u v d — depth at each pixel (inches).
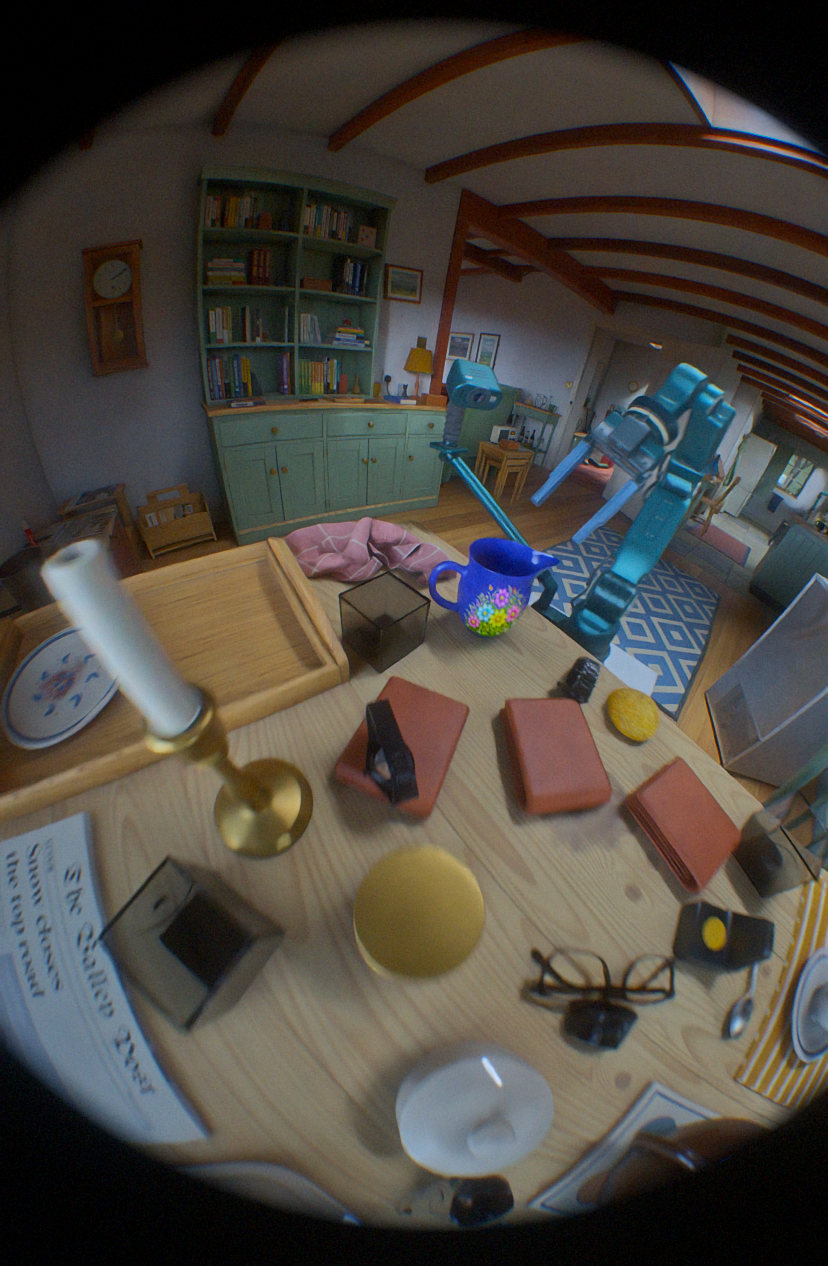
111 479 53.60
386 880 6.03
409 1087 3.53
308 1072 4.20
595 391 211.81
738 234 30.39
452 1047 4.61
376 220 47.11
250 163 26.08
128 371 43.23
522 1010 6.24
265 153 25.58
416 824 10.25
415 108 19.98
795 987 4.91
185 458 62.88
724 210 24.92
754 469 195.08
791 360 75.19
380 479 84.84
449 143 31.01
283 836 8.82
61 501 47.51
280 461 64.61
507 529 23.25
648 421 11.65
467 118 22.29
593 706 15.33
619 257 69.12
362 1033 5.38
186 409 56.40
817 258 20.48
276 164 28.83
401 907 5.66
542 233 68.86
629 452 12.02
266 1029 4.89
